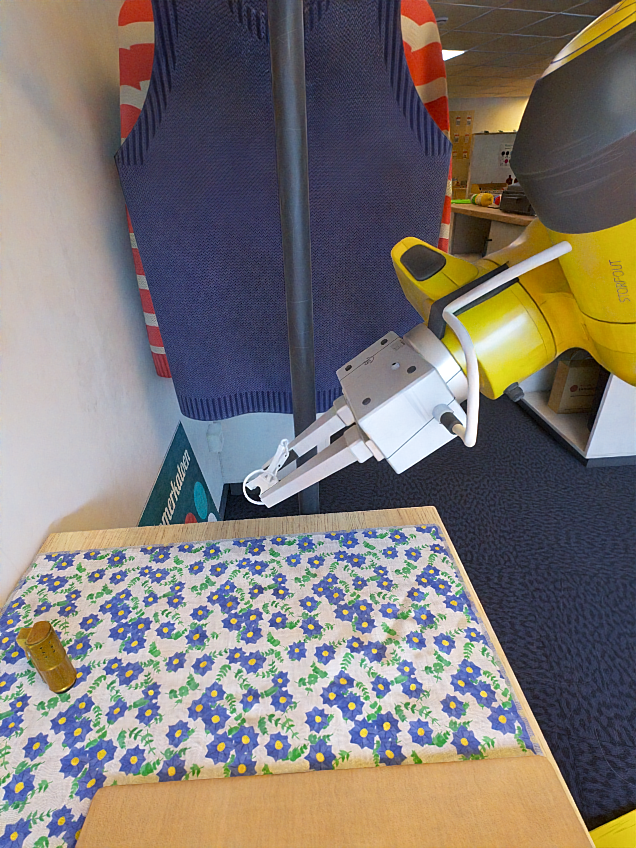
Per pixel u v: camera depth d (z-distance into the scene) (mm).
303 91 327
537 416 2229
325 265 666
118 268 783
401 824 259
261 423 1604
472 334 274
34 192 530
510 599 1315
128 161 604
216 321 697
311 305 407
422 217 657
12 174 489
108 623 392
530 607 1289
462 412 277
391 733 308
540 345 276
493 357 275
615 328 216
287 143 338
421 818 262
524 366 284
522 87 6902
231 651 365
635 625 1229
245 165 598
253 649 366
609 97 155
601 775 928
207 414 767
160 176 600
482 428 2194
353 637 373
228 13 519
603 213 177
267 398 779
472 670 345
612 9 165
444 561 443
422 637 371
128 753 302
